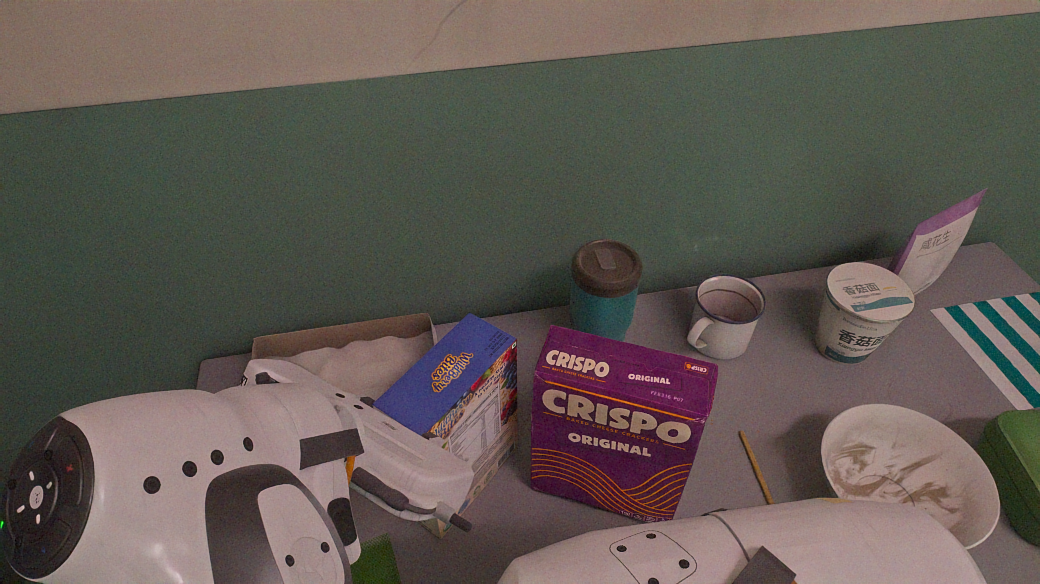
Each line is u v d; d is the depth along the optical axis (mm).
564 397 620
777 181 890
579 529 729
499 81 710
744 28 725
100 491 293
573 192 834
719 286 906
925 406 840
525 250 887
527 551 712
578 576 315
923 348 906
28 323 810
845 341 848
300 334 838
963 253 1040
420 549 714
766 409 838
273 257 813
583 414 633
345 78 676
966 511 696
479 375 627
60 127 652
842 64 780
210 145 696
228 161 712
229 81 655
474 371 630
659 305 964
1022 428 730
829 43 757
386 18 643
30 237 729
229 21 616
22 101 630
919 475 745
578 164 806
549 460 706
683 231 921
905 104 841
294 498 356
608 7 678
